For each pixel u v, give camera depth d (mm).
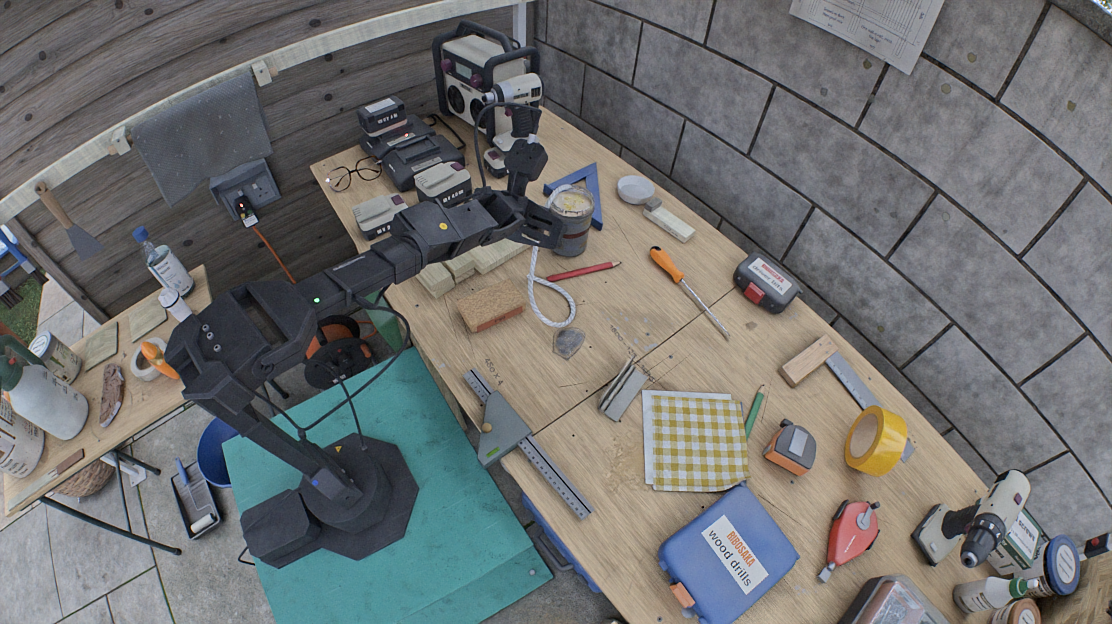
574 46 1388
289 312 355
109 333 901
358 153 1117
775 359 765
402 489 673
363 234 907
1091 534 523
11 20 466
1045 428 624
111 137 684
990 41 466
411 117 1145
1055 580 379
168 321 949
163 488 1343
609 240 930
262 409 1574
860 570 536
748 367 754
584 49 1359
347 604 567
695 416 695
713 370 751
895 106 693
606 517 605
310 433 729
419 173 938
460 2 1011
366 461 626
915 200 752
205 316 336
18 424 641
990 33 458
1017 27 410
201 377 298
